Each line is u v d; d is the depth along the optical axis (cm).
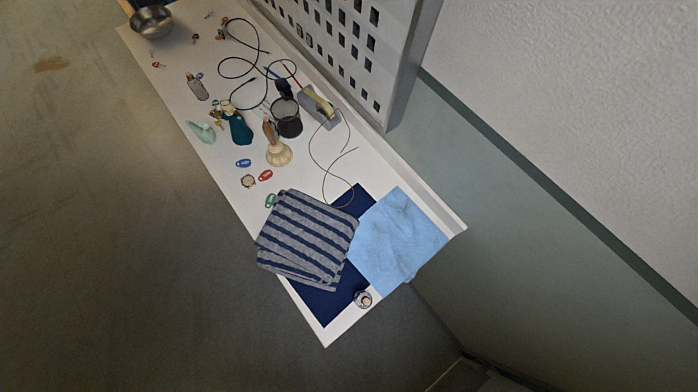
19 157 180.5
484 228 61.9
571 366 65.9
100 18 230.0
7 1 237.3
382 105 58.4
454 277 93.4
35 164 178.7
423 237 71.6
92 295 149.3
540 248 50.9
